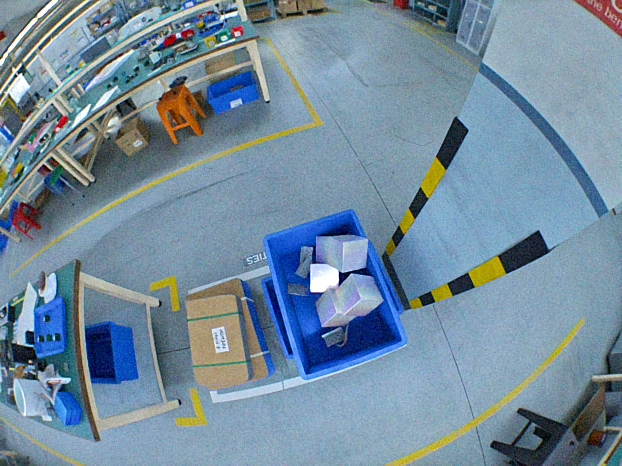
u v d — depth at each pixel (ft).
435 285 2.732
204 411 3.472
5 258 5.606
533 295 3.861
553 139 0.780
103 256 5.060
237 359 3.130
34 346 1.691
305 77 7.552
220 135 6.485
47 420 1.162
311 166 5.664
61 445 2.277
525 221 1.175
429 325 3.949
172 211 5.446
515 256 1.317
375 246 4.697
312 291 2.799
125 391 3.056
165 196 5.684
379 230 4.837
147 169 6.251
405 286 3.781
